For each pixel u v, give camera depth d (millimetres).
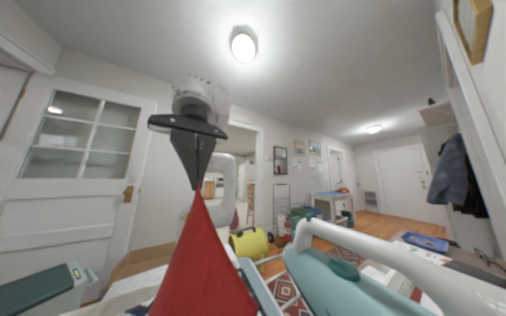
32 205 864
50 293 615
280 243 1785
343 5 819
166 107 1482
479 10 293
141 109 1251
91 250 957
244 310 107
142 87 1389
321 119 2416
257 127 2142
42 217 876
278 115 2296
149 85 1427
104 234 995
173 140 158
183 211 332
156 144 1373
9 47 824
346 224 2329
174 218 1350
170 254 1219
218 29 969
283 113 2220
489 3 283
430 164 1692
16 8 845
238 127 1989
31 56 929
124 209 1074
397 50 1097
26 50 892
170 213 1339
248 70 1337
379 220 2880
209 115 235
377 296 138
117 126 1144
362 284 153
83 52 1177
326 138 3360
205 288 104
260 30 969
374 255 139
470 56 425
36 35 953
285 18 893
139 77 1390
